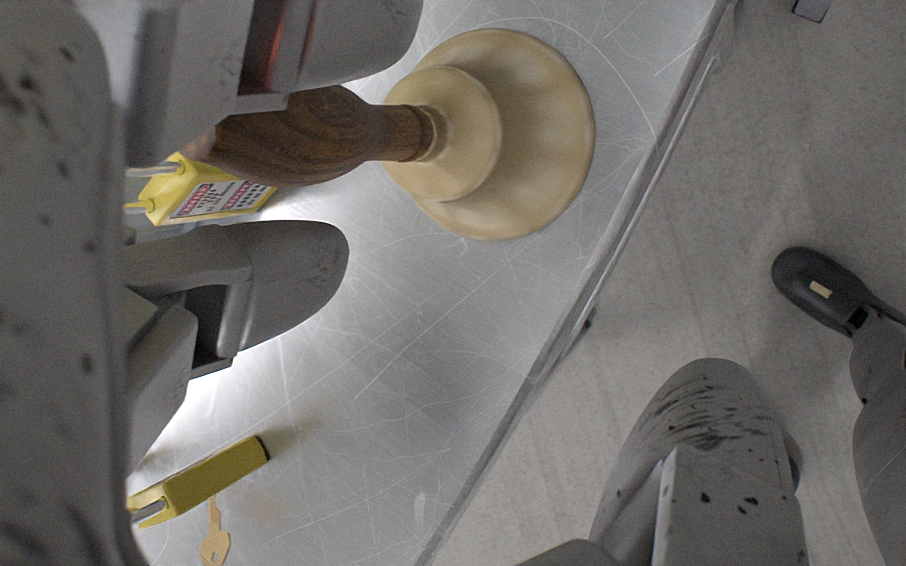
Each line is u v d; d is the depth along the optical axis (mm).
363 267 295
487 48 245
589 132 237
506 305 262
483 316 267
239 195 295
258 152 133
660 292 889
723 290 846
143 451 104
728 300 843
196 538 362
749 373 84
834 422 776
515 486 1010
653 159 234
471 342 270
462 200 222
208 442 350
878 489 317
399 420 289
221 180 271
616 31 235
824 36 765
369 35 109
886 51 730
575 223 246
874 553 754
